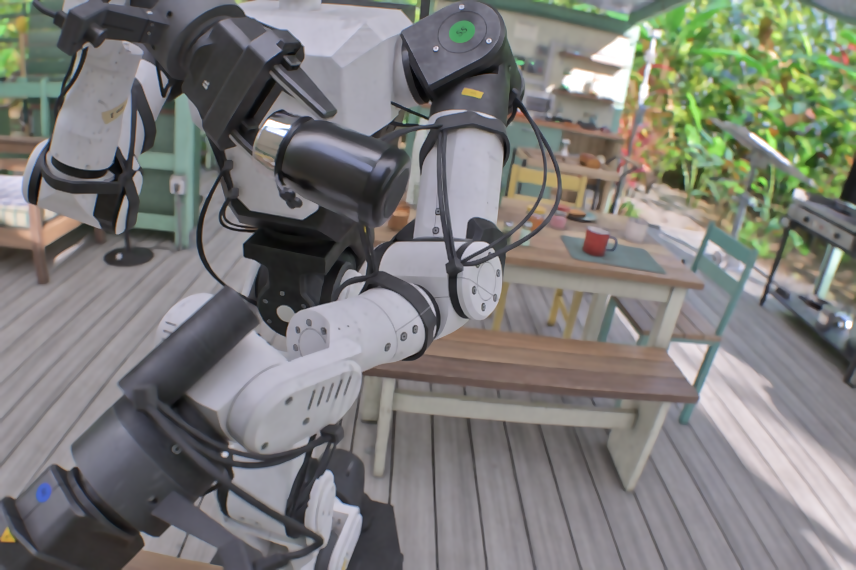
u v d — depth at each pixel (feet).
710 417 7.803
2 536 0.811
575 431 7.133
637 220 7.156
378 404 6.602
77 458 0.970
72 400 5.941
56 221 8.669
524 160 10.606
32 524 0.882
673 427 7.458
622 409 6.149
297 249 2.482
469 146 1.893
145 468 0.989
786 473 6.642
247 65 1.327
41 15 8.808
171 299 8.738
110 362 6.821
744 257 6.723
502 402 5.983
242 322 1.090
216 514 4.930
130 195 1.808
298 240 2.486
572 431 7.117
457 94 1.920
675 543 5.371
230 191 2.182
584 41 15.855
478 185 1.893
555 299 9.781
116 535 0.984
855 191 11.530
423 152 1.992
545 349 5.981
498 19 1.858
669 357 6.208
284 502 2.655
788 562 5.113
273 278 2.561
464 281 1.701
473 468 6.211
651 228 18.188
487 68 1.927
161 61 1.385
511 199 8.091
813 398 8.703
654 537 5.442
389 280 1.672
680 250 16.240
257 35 1.372
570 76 15.961
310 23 1.869
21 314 7.402
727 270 15.163
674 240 17.242
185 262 10.181
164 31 1.313
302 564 3.002
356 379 1.316
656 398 5.443
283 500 2.656
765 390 8.780
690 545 5.351
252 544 3.073
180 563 1.476
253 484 2.675
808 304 12.015
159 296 8.761
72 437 5.380
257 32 1.381
